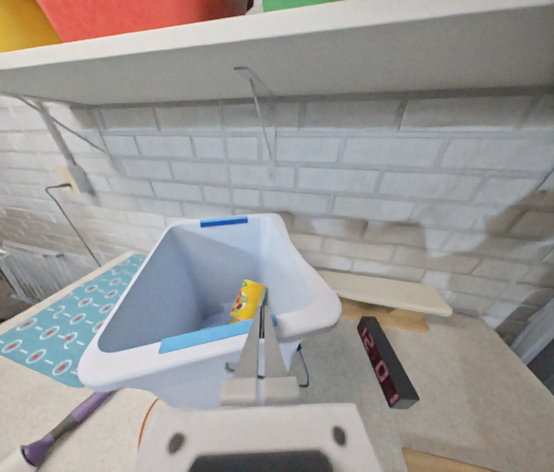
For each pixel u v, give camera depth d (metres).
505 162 0.373
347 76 0.280
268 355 0.118
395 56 0.212
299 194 0.523
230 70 0.262
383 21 0.153
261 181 0.533
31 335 0.481
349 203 0.499
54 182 0.780
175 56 0.220
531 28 0.157
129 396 0.375
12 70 0.273
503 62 0.224
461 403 0.371
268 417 0.079
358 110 0.391
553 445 0.321
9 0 0.274
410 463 0.294
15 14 0.282
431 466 0.292
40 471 0.290
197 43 0.194
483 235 0.454
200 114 0.480
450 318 0.550
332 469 0.065
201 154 0.537
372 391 0.387
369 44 0.187
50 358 0.432
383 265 0.571
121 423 0.339
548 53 0.200
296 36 0.174
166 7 0.211
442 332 0.509
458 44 0.184
